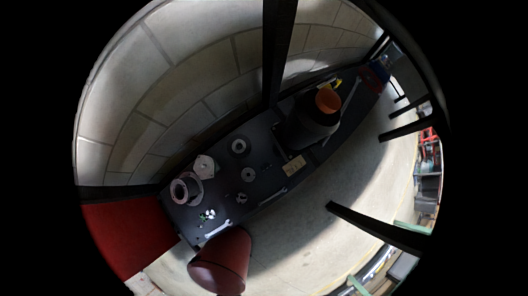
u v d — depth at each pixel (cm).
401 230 11.1
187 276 55.2
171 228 51.6
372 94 64.8
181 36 12.6
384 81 66.2
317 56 52.5
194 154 56.2
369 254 57.8
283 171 54.6
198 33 14.9
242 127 57.8
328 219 69.3
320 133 17.3
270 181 53.9
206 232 49.1
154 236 34.0
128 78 9.7
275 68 32.0
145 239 26.3
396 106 90.1
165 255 58.7
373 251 57.9
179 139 49.6
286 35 19.4
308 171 54.6
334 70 67.2
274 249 65.9
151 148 37.0
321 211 70.5
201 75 29.3
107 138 11.9
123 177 28.0
